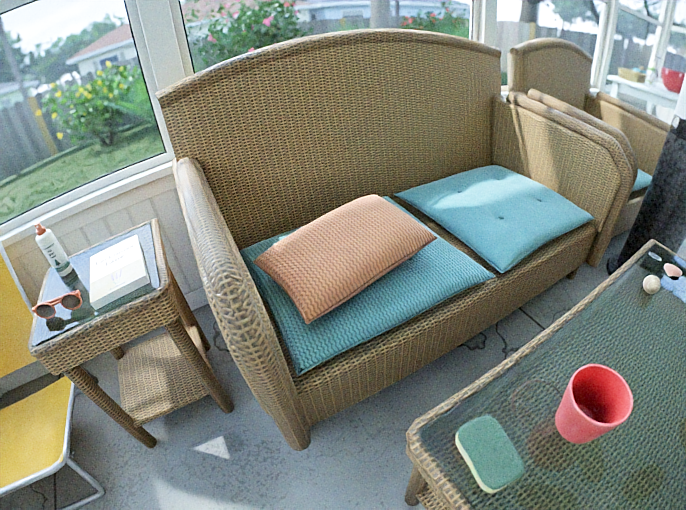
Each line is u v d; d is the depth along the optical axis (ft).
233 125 3.030
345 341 2.497
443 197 3.798
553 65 4.586
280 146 3.360
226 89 2.823
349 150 3.749
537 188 3.860
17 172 14.681
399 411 3.256
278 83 3.018
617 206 3.378
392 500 2.601
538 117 3.843
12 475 1.967
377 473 2.800
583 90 5.107
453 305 2.928
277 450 3.012
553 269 3.601
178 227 3.766
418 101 3.832
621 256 4.266
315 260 2.548
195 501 2.609
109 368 3.776
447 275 2.878
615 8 4.867
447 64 3.746
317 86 3.209
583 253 3.923
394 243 2.663
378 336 2.739
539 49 4.342
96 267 2.282
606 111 4.907
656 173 3.330
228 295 1.706
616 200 3.352
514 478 1.298
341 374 2.560
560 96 4.973
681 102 2.658
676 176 3.002
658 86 5.697
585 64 4.817
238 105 2.954
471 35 4.145
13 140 13.623
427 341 2.931
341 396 2.753
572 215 3.529
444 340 3.094
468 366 3.572
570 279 4.434
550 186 4.137
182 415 3.300
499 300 3.238
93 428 3.126
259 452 2.998
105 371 3.740
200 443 3.061
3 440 2.291
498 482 1.294
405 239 2.709
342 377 2.586
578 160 3.582
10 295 2.558
